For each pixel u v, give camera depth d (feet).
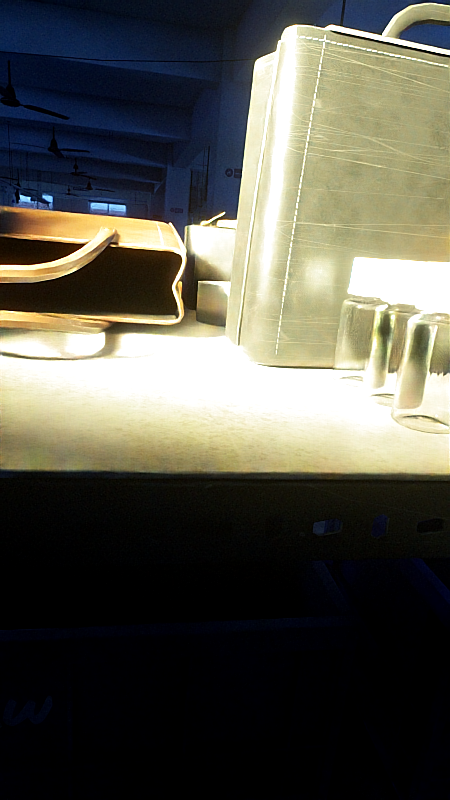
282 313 1.299
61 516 0.672
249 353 1.361
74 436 0.768
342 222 1.272
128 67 16.911
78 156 35.590
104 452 0.719
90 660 1.629
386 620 2.459
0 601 2.917
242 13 15.593
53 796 1.834
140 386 1.072
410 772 2.210
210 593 3.127
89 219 1.910
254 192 1.372
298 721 1.912
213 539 0.719
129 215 66.285
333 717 1.873
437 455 0.819
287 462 0.740
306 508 0.728
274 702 1.865
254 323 1.325
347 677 1.824
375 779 2.319
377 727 2.512
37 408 0.879
